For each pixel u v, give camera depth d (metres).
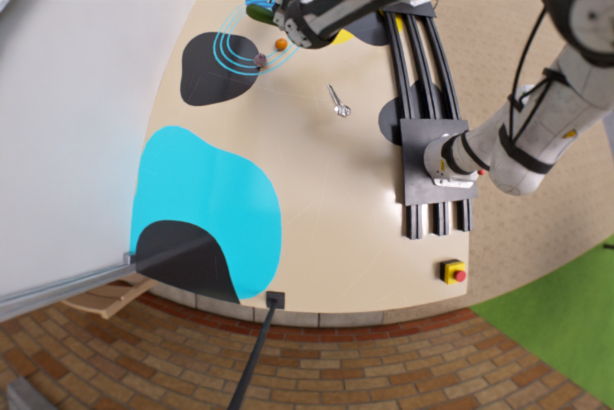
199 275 0.515
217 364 0.545
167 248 0.542
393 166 0.652
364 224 0.586
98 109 0.472
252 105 0.738
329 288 0.511
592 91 0.122
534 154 0.223
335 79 0.772
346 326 0.949
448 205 0.560
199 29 0.889
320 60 0.804
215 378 0.457
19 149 0.218
